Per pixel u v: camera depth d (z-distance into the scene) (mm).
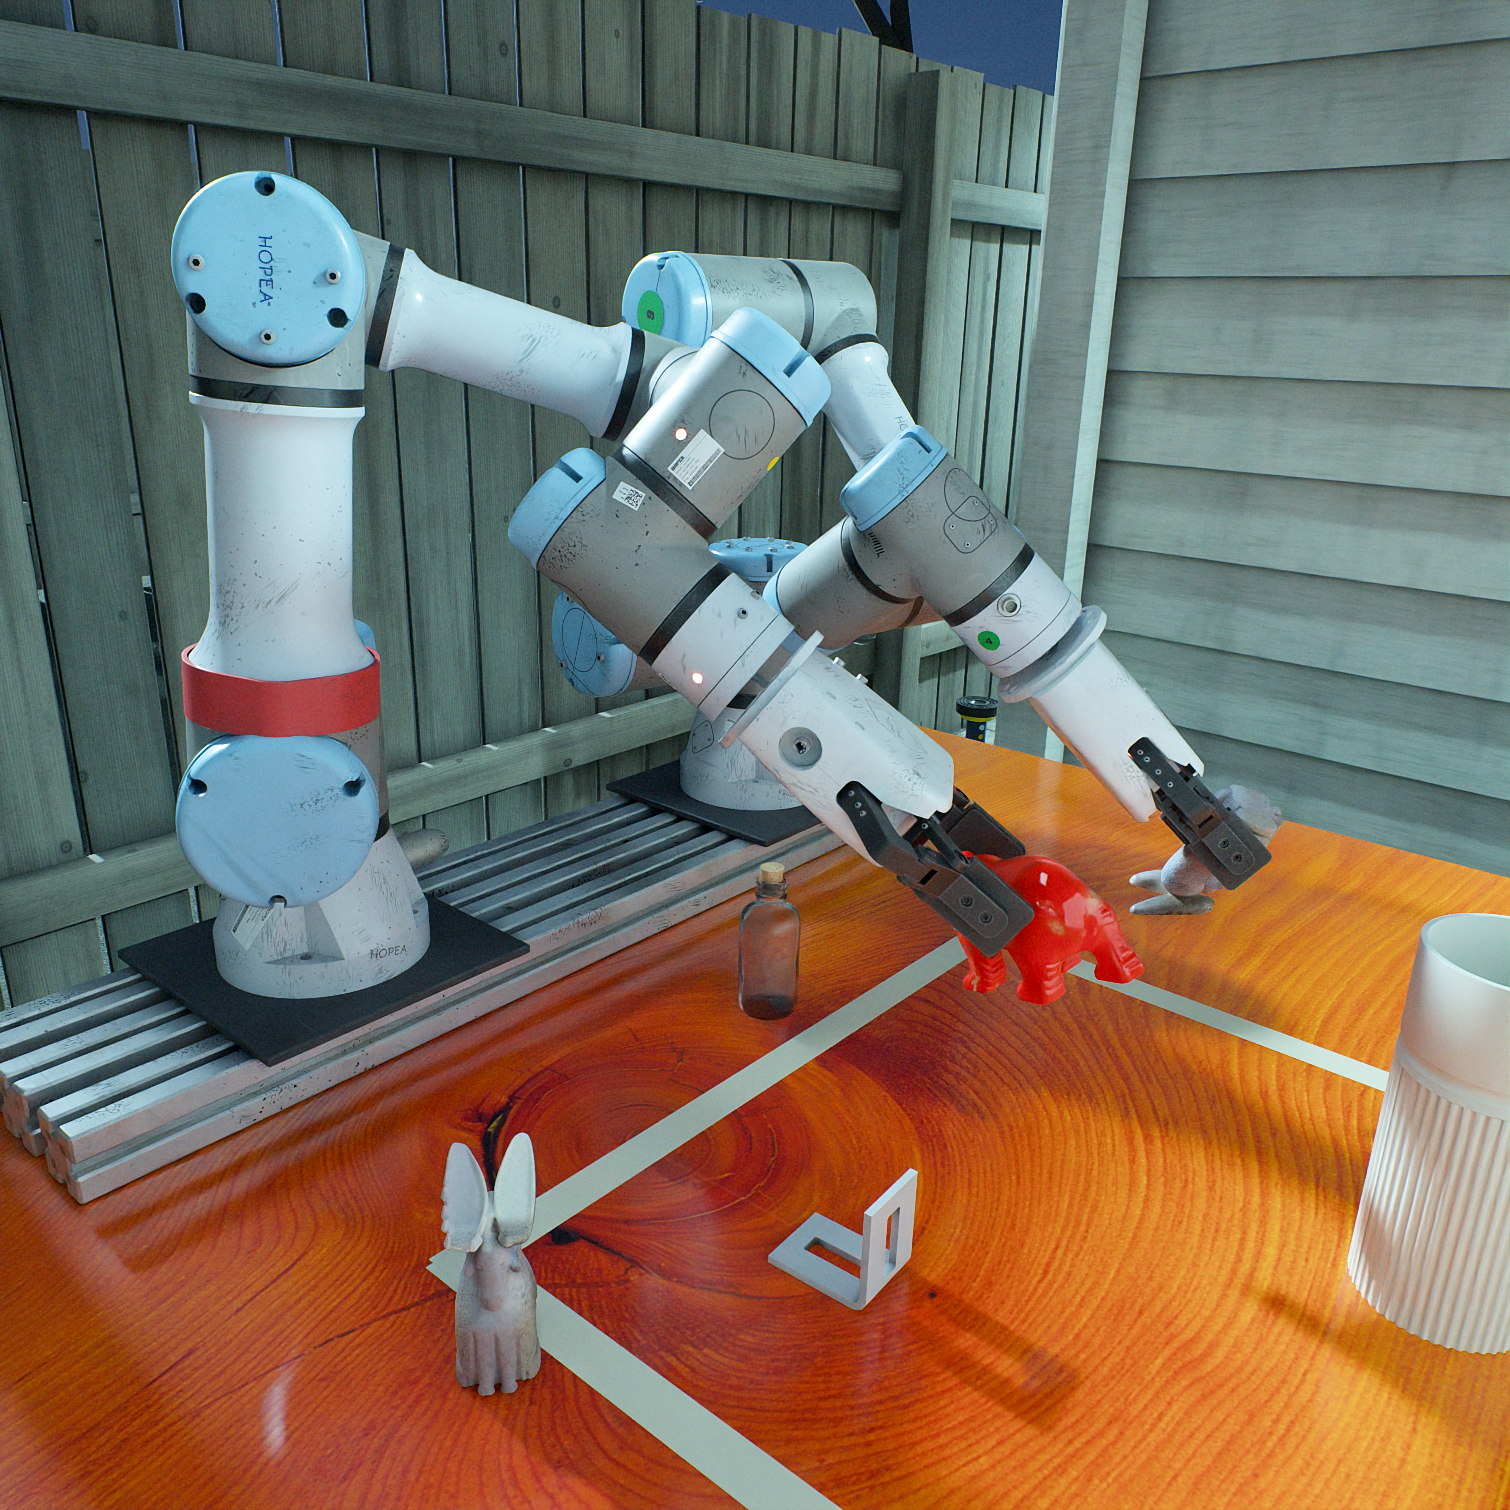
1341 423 1500
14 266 1720
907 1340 562
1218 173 1517
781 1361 549
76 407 1820
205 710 584
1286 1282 601
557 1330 563
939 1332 567
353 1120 705
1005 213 3366
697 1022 810
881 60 2926
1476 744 1485
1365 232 1434
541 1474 493
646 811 1052
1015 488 3833
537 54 2243
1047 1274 603
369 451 2182
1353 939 941
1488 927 575
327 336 532
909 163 2988
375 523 2224
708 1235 623
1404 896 1014
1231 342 1558
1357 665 1548
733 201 2685
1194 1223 639
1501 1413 532
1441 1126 543
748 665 601
